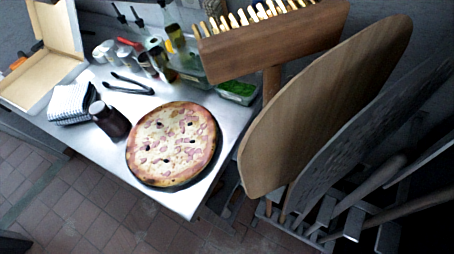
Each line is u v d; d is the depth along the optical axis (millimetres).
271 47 280
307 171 248
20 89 1021
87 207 1641
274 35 266
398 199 604
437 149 212
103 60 1004
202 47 260
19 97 990
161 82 889
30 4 1020
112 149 755
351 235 584
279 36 269
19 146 2085
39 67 1090
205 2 651
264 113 236
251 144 272
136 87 899
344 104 363
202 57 267
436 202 377
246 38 260
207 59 269
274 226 1364
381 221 555
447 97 619
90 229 1550
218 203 997
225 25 283
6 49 1314
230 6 727
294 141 355
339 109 367
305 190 364
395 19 249
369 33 239
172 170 645
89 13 1178
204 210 706
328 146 217
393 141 866
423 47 547
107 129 736
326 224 607
